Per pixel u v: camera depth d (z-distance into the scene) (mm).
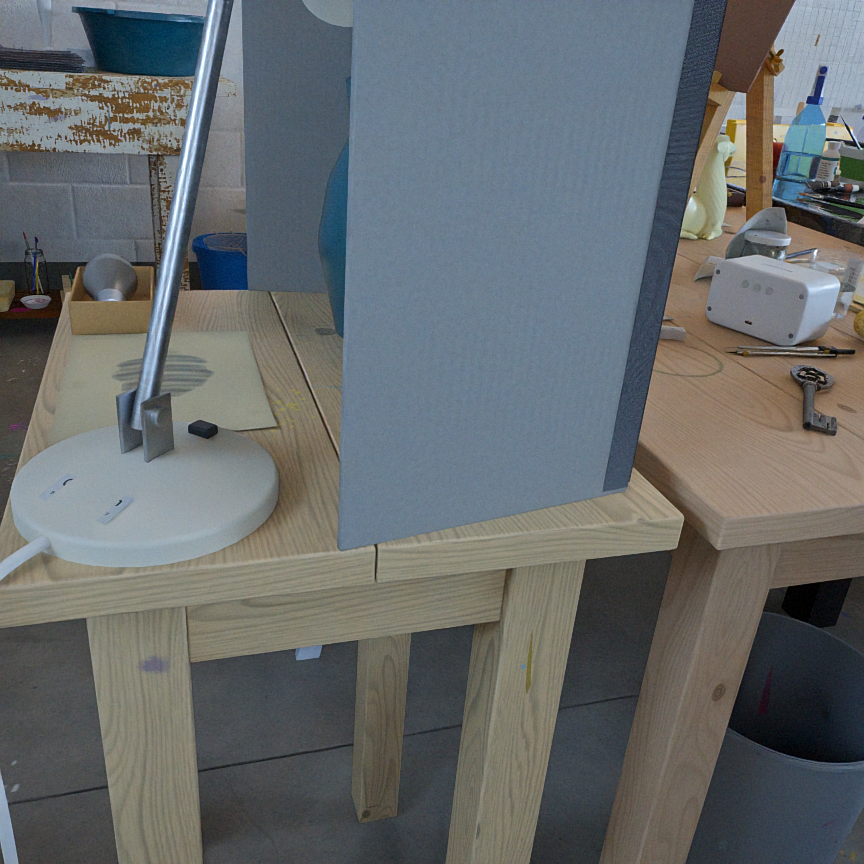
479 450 478
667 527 528
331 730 1319
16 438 2102
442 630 1559
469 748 673
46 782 1192
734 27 1069
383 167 380
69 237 3093
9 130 2337
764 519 550
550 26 387
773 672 1139
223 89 2487
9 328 2784
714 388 745
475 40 374
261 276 878
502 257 429
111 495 455
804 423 675
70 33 2814
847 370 816
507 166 408
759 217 1061
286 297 872
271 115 810
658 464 611
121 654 498
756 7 1041
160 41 2431
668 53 422
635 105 427
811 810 919
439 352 436
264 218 853
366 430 437
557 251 443
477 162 400
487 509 500
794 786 904
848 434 676
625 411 517
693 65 432
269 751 1272
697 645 649
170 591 443
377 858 1123
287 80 798
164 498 457
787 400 732
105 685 505
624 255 465
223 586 451
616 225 454
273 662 1447
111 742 525
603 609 1654
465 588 564
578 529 507
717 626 645
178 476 473
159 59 2461
